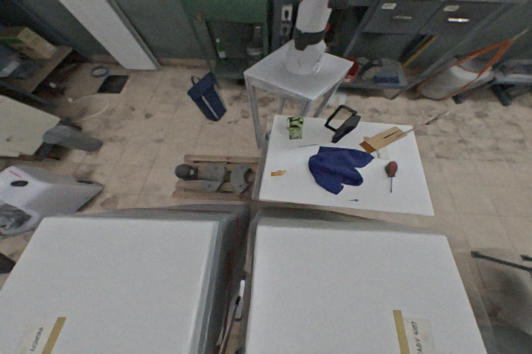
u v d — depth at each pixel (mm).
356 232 339
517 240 1087
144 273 306
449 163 1320
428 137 1424
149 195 1196
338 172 361
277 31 1008
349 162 386
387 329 276
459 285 302
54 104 1508
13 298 290
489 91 1661
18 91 1294
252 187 1104
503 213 1159
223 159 1191
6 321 277
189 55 1670
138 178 1250
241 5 908
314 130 451
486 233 1104
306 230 339
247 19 978
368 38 1393
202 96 1111
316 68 556
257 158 1196
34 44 1422
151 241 329
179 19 1329
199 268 310
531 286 982
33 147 1133
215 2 901
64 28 1461
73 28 1456
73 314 281
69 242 327
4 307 285
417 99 1609
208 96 1179
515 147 1387
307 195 375
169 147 1365
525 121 1504
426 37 1358
